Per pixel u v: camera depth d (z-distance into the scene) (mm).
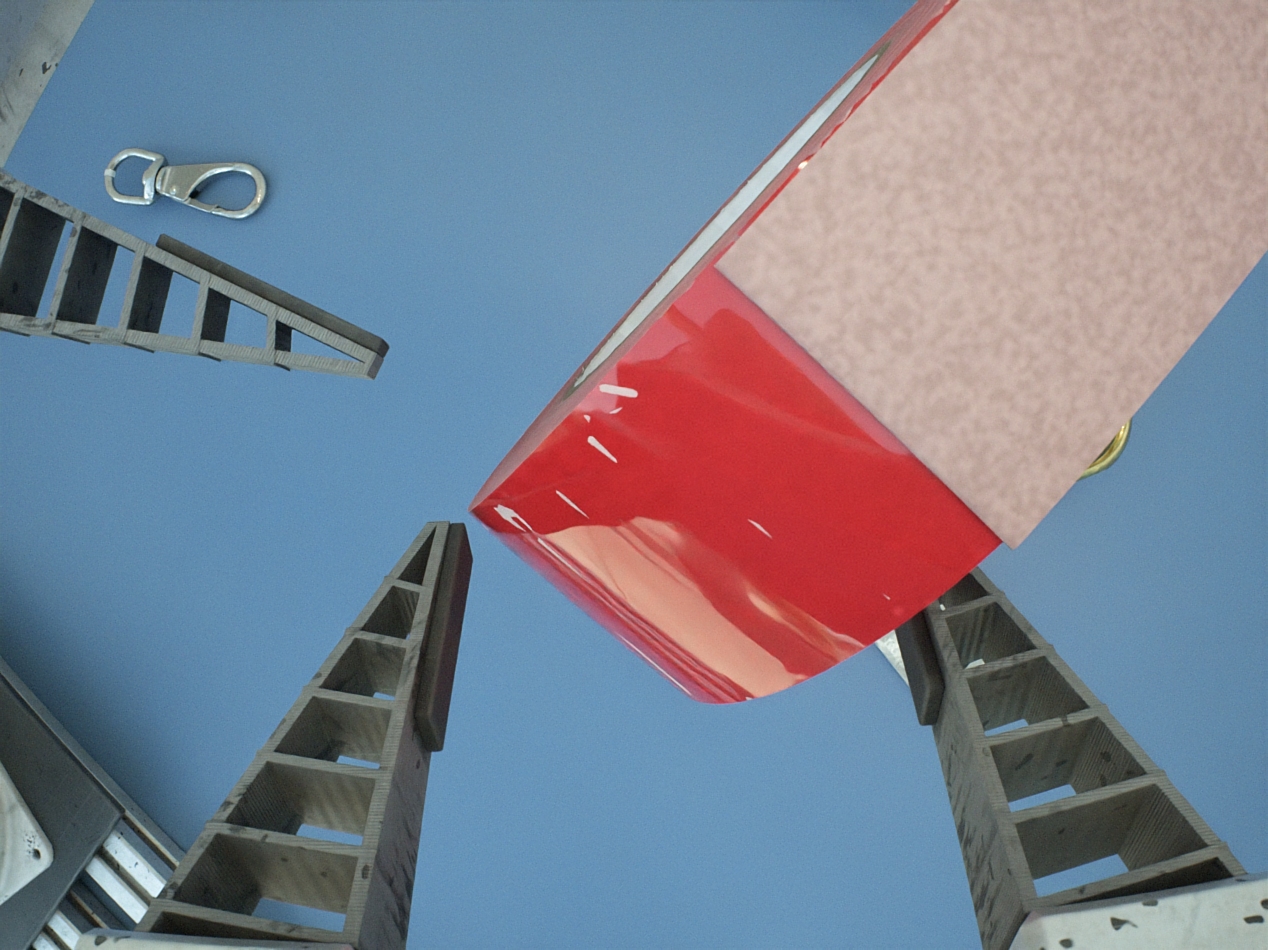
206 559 445
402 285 440
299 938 81
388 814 93
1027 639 104
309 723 105
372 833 90
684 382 89
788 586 97
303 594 439
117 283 457
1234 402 396
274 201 449
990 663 101
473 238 437
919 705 106
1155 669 396
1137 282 84
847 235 83
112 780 445
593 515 102
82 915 434
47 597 455
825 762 411
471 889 425
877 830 407
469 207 438
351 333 119
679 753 418
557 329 431
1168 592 397
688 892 415
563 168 434
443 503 434
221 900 91
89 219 113
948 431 86
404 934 94
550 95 436
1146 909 73
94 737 449
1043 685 103
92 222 113
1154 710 395
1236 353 397
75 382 458
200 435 448
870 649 411
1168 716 395
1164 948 70
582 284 431
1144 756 89
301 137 449
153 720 446
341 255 444
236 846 91
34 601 456
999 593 110
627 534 101
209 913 82
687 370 89
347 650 111
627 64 432
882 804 407
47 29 137
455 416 434
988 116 81
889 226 83
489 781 426
